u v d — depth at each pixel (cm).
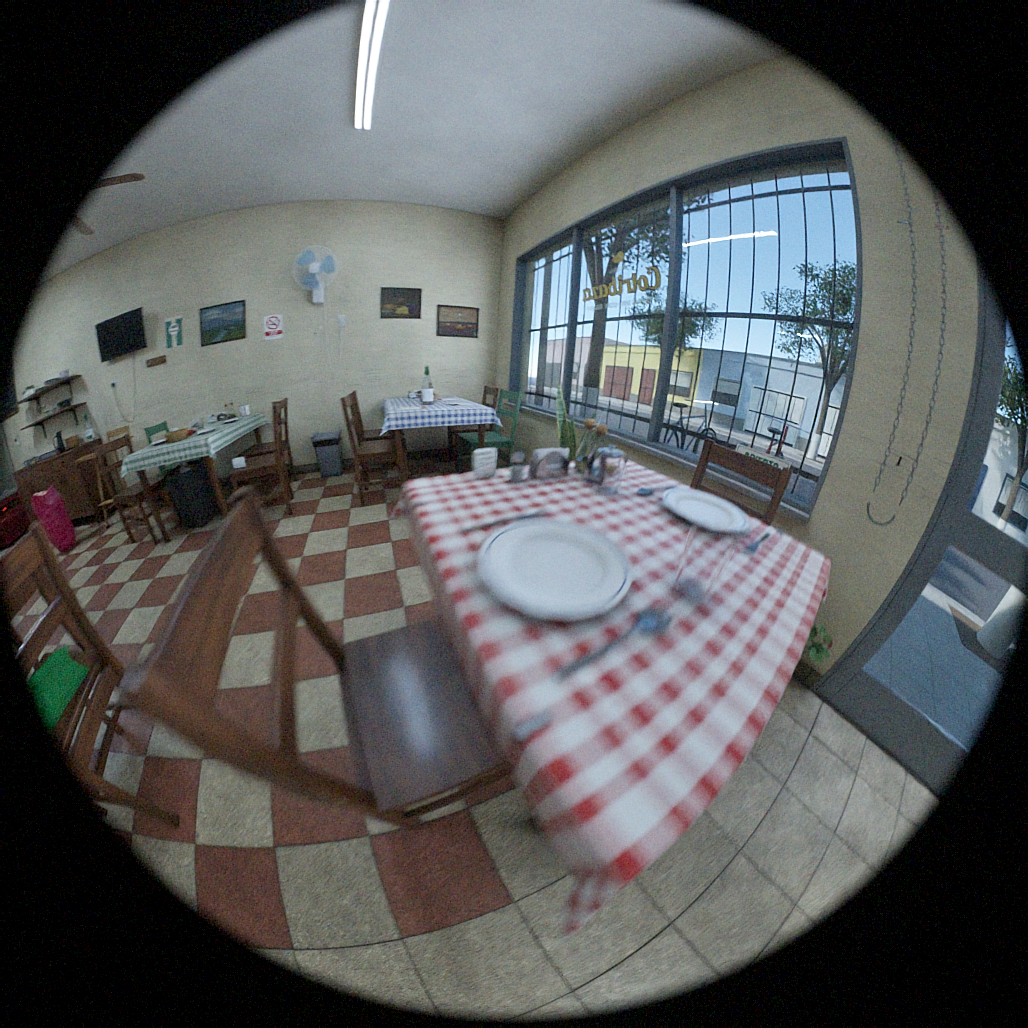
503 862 38.8
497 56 44.3
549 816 17.5
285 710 23.5
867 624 55.0
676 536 54.1
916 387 34.9
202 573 19.0
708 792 13.7
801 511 82.6
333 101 55.3
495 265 272.0
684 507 65.8
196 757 37.5
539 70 53.7
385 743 37.9
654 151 86.1
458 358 304.0
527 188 183.5
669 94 53.3
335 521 188.3
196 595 17.0
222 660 17.1
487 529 53.4
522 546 47.6
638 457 163.8
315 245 182.2
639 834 11.9
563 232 177.2
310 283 198.4
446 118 92.3
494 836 45.5
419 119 89.8
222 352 180.5
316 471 278.4
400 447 199.3
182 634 13.2
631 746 19.1
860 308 45.0
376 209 190.3
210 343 168.9
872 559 56.1
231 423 171.2
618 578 39.1
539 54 42.4
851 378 56.5
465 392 325.0
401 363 278.2
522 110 87.3
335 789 21.8
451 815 50.0
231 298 163.2
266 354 206.4
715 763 16.0
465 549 47.1
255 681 72.6
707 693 23.1
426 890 29.3
